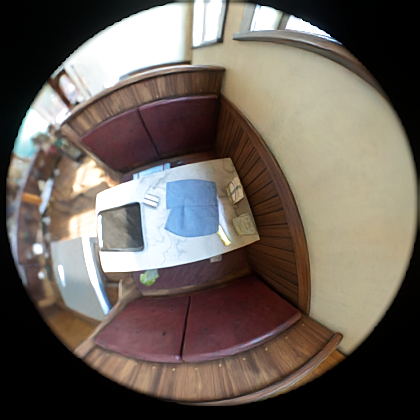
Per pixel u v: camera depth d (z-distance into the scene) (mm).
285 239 361
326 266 166
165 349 125
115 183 739
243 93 311
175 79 298
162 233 503
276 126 259
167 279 656
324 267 173
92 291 271
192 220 535
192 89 389
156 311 371
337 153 114
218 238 528
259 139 347
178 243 500
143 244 448
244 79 250
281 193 326
